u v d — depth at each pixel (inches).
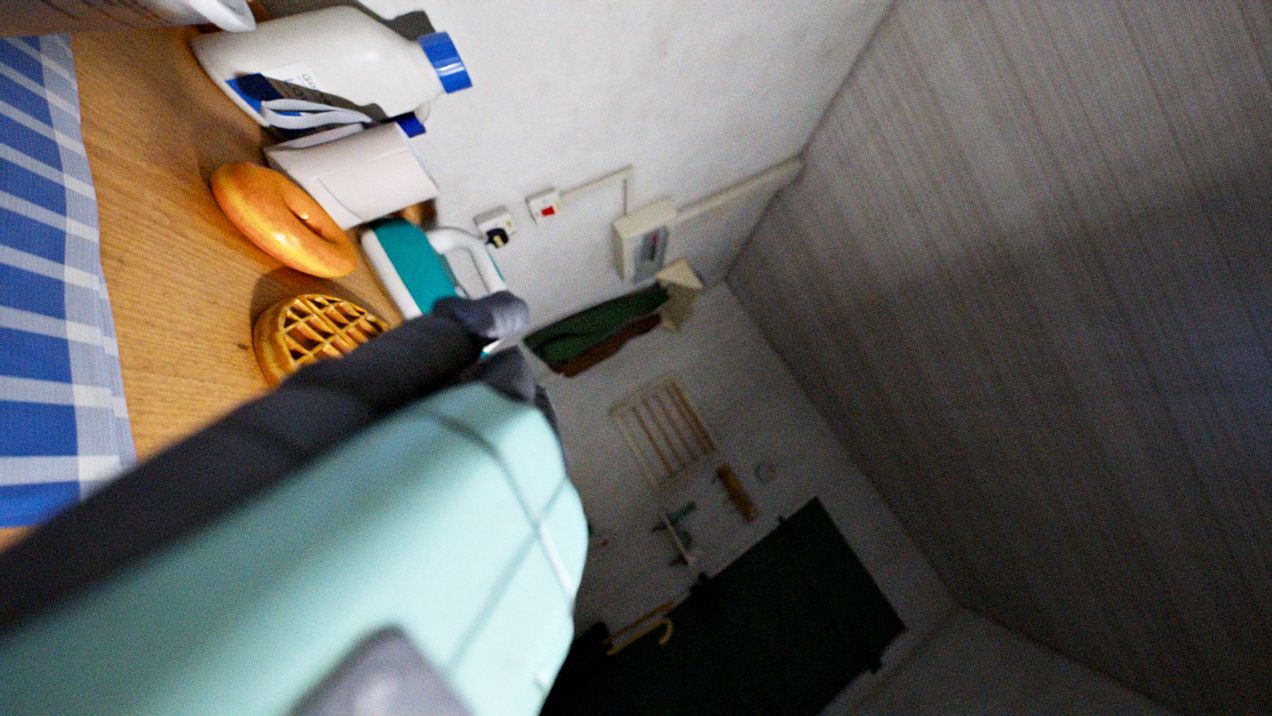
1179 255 26.20
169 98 9.53
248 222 9.02
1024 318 36.94
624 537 69.95
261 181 9.37
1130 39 23.52
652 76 26.18
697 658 64.90
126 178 7.12
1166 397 30.59
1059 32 25.88
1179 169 24.37
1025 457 44.44
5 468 3.84
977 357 43.39
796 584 71.12
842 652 68.17
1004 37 28.35
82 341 5.02
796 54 32.48
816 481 77.17
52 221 5.45
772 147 45.14
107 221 6.33
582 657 57.08
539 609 2.25
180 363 6.20
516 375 3.20
